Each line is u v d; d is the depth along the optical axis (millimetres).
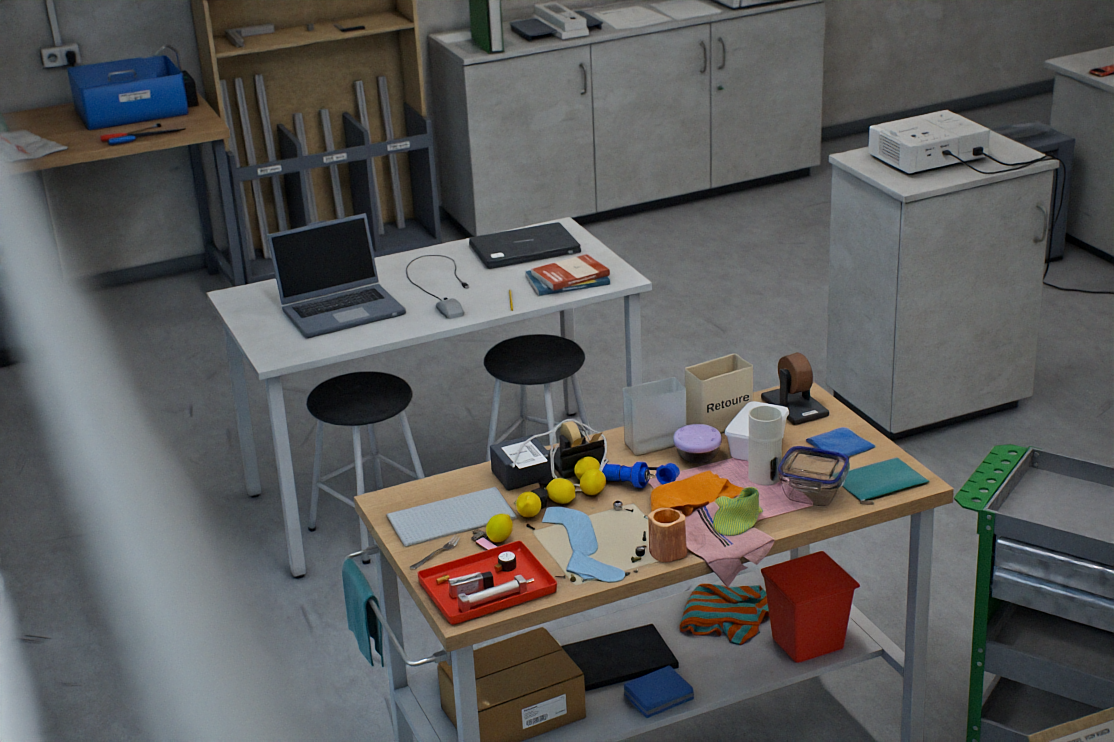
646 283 5424
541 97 7470
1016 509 4198
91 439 264
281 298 5346
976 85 8999
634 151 7772
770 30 7812
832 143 8693
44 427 6360
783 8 7784
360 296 5390
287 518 5259
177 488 207
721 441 4203
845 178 5795
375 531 4020
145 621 246
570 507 4062
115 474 240
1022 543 4076
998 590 4178
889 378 5816
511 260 5600
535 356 5578
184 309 7249
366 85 7558
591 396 6362
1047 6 8980
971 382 5928
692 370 4331
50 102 7091
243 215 7244
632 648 4427
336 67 7470
